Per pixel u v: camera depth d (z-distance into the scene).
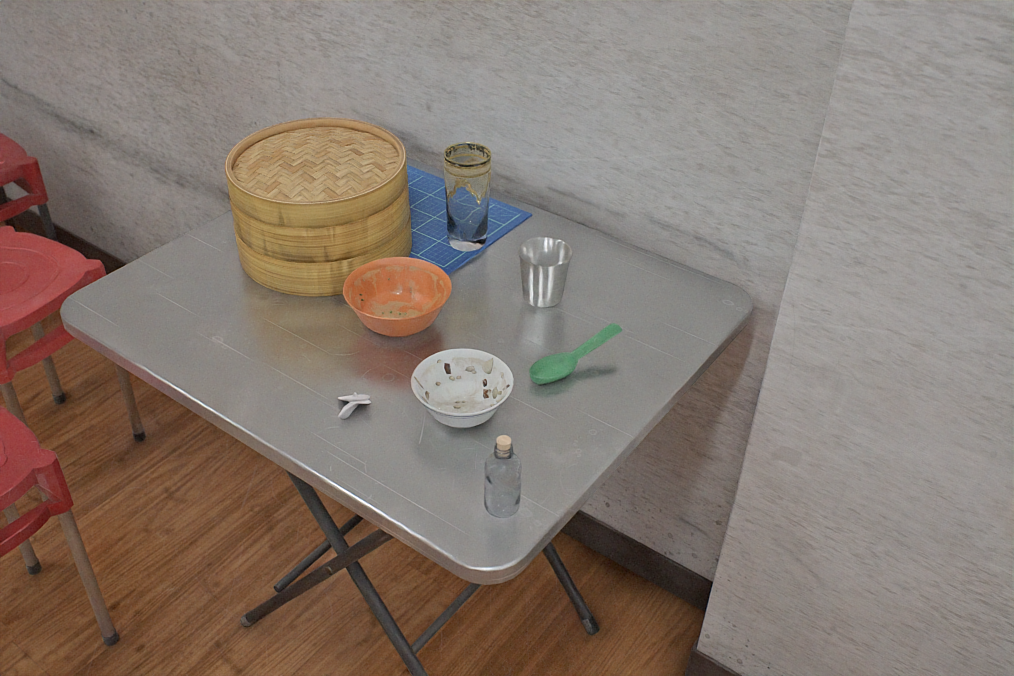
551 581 1.942
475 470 1.139
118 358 1.298
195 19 1.945
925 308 1.154
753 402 1.576
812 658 1.564
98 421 2.263
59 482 1.536
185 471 2.147
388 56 1.682
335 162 1.380
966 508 1.254
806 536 1.443
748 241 1.434
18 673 1.745
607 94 1.455
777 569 1.513
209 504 2.074
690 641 1.840
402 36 1.640
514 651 1.814
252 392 1.235
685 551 1.851
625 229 1.560
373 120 1.782
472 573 1.034
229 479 2.132
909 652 1.434
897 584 1.384
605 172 1.528
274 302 1.385
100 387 2.355
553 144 1.562
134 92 2.203
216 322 1.346
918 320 1.167
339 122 1.498
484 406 1.214
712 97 1.354
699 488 1.746
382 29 1.659
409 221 1.459
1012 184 1.025
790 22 1.237
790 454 1.386
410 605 1.888
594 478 1.136
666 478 1.784
